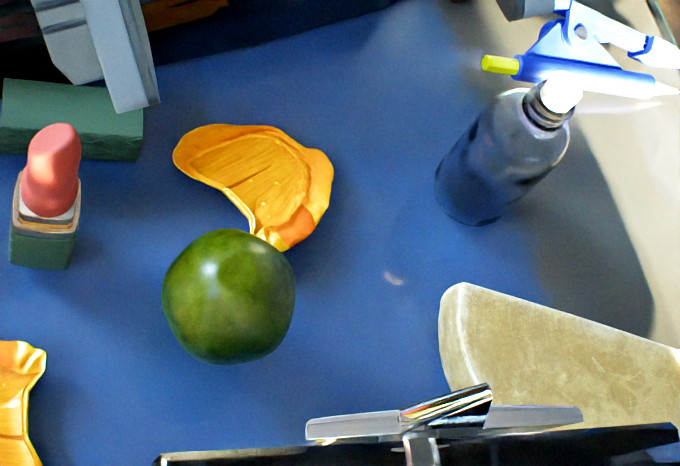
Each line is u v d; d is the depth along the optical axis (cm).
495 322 48.7
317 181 51.7
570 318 49.7
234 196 49.8
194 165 50.2
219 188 49.9
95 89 48.0
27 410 43.8
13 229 43.6
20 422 43.8
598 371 49.1
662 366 50.1
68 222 43.3
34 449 43.5
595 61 57.7
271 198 50.9
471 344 48.1
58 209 42.3
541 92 45.9
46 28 16.0
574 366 48.9
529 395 47.9
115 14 15.6
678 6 192.6
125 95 16.7
